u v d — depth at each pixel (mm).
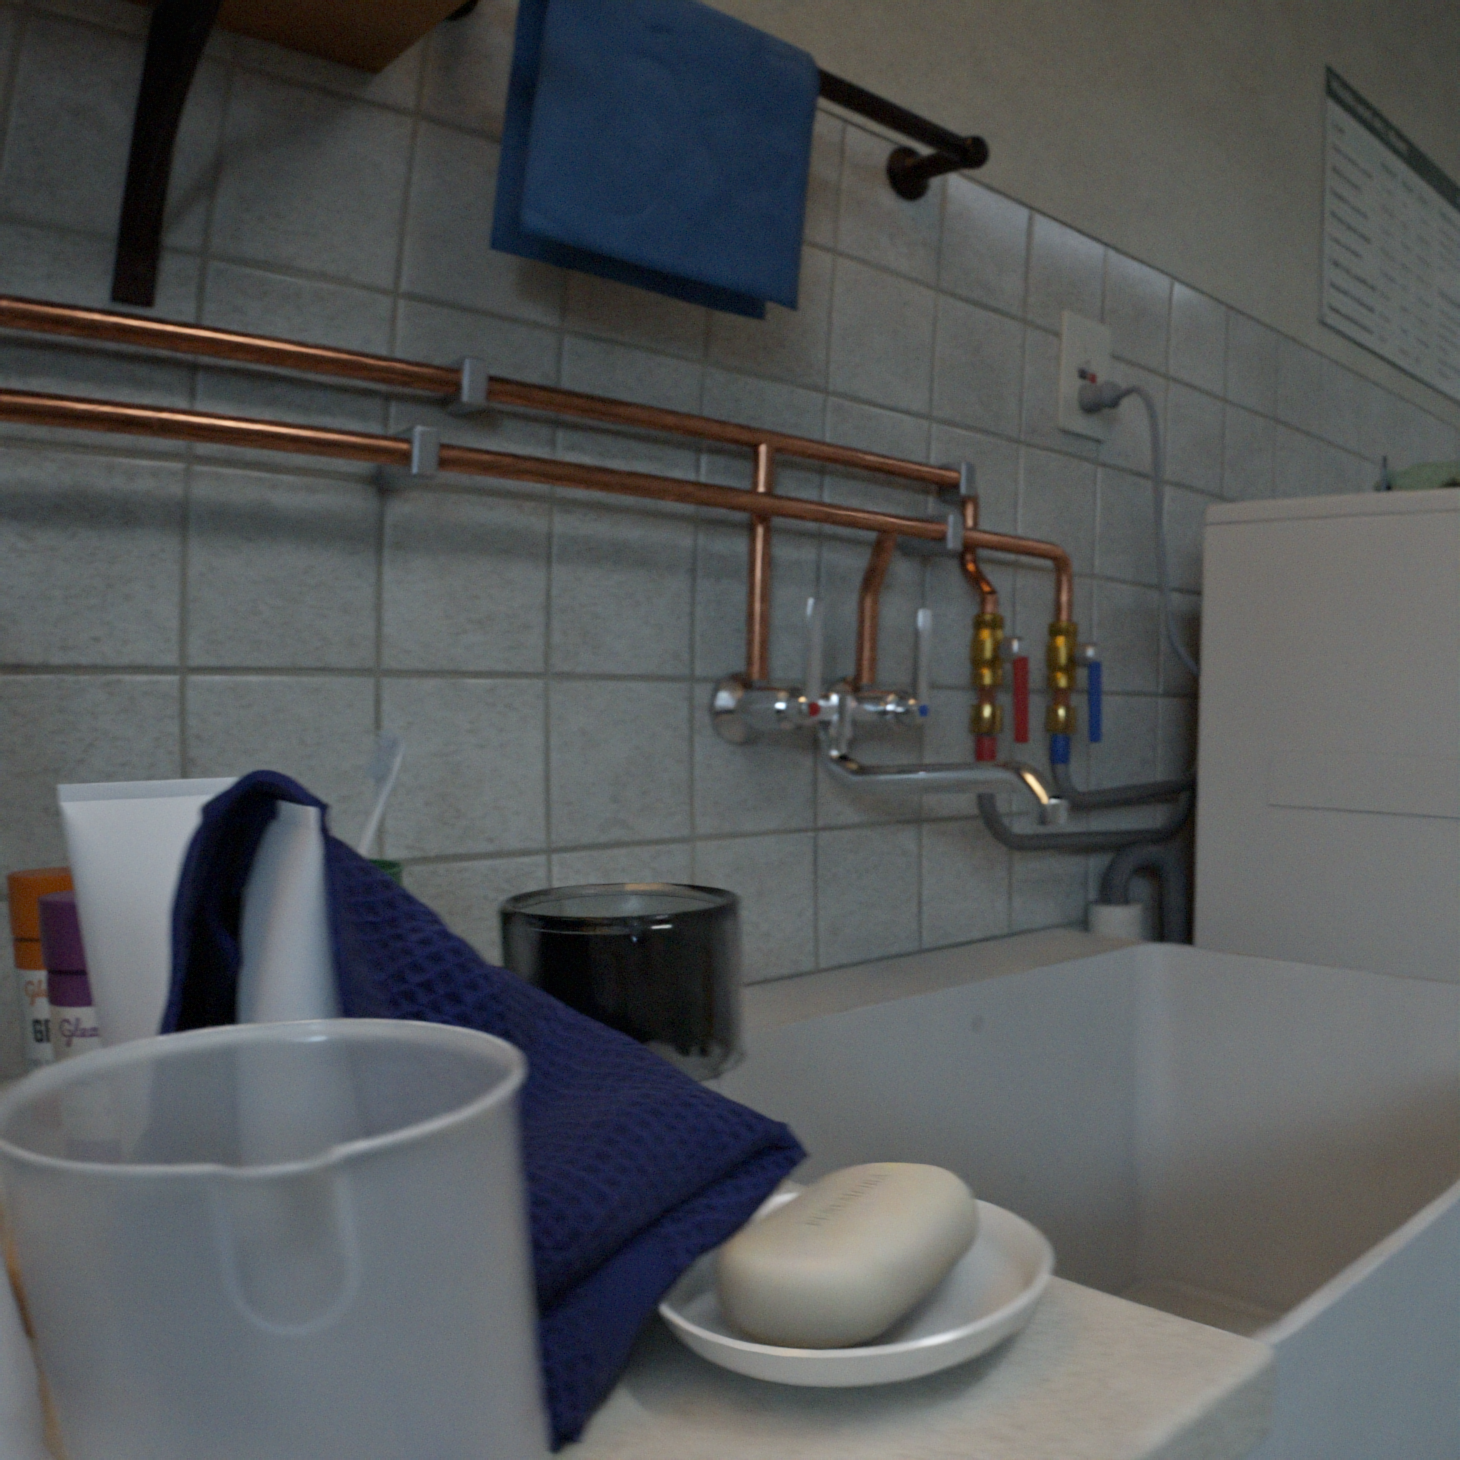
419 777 670
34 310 445
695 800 844
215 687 564
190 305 528
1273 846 1161
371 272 611
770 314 859
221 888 279
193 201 519
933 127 872
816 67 765
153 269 506
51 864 496
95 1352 148
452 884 692
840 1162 815
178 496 537
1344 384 1615
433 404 655
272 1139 225
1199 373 1333
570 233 632
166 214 509
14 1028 481
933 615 1029
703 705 844
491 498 695
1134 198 1210
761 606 848
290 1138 228
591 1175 293
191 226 521
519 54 620
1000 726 1026
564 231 628
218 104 520
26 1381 209
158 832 327
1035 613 1138
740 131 718
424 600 665
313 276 584
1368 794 1107
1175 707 1339
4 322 436
